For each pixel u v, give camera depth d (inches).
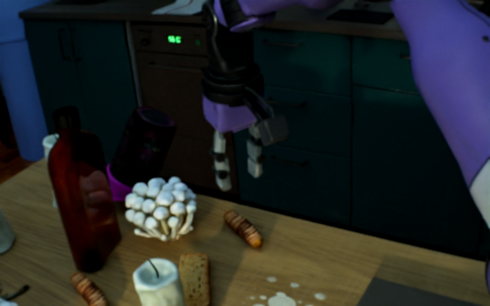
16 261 29.41
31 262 29.26
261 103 24.84
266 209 95.74
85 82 101.54
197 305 24.68
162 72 91.56
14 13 107.23
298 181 85.91
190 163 97.64
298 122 81.11
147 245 30.02
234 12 19.98
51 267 28.77
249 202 97.08
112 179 32.25
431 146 71.61
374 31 67.99
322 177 83.21
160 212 28.04
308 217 91.68
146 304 20.71
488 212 12.18
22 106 116.89
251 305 25.18
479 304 23.46
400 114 72.02
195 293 25.41
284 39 76.17
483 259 77.58
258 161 27.32
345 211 83.74
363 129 75.98
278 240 29.48
